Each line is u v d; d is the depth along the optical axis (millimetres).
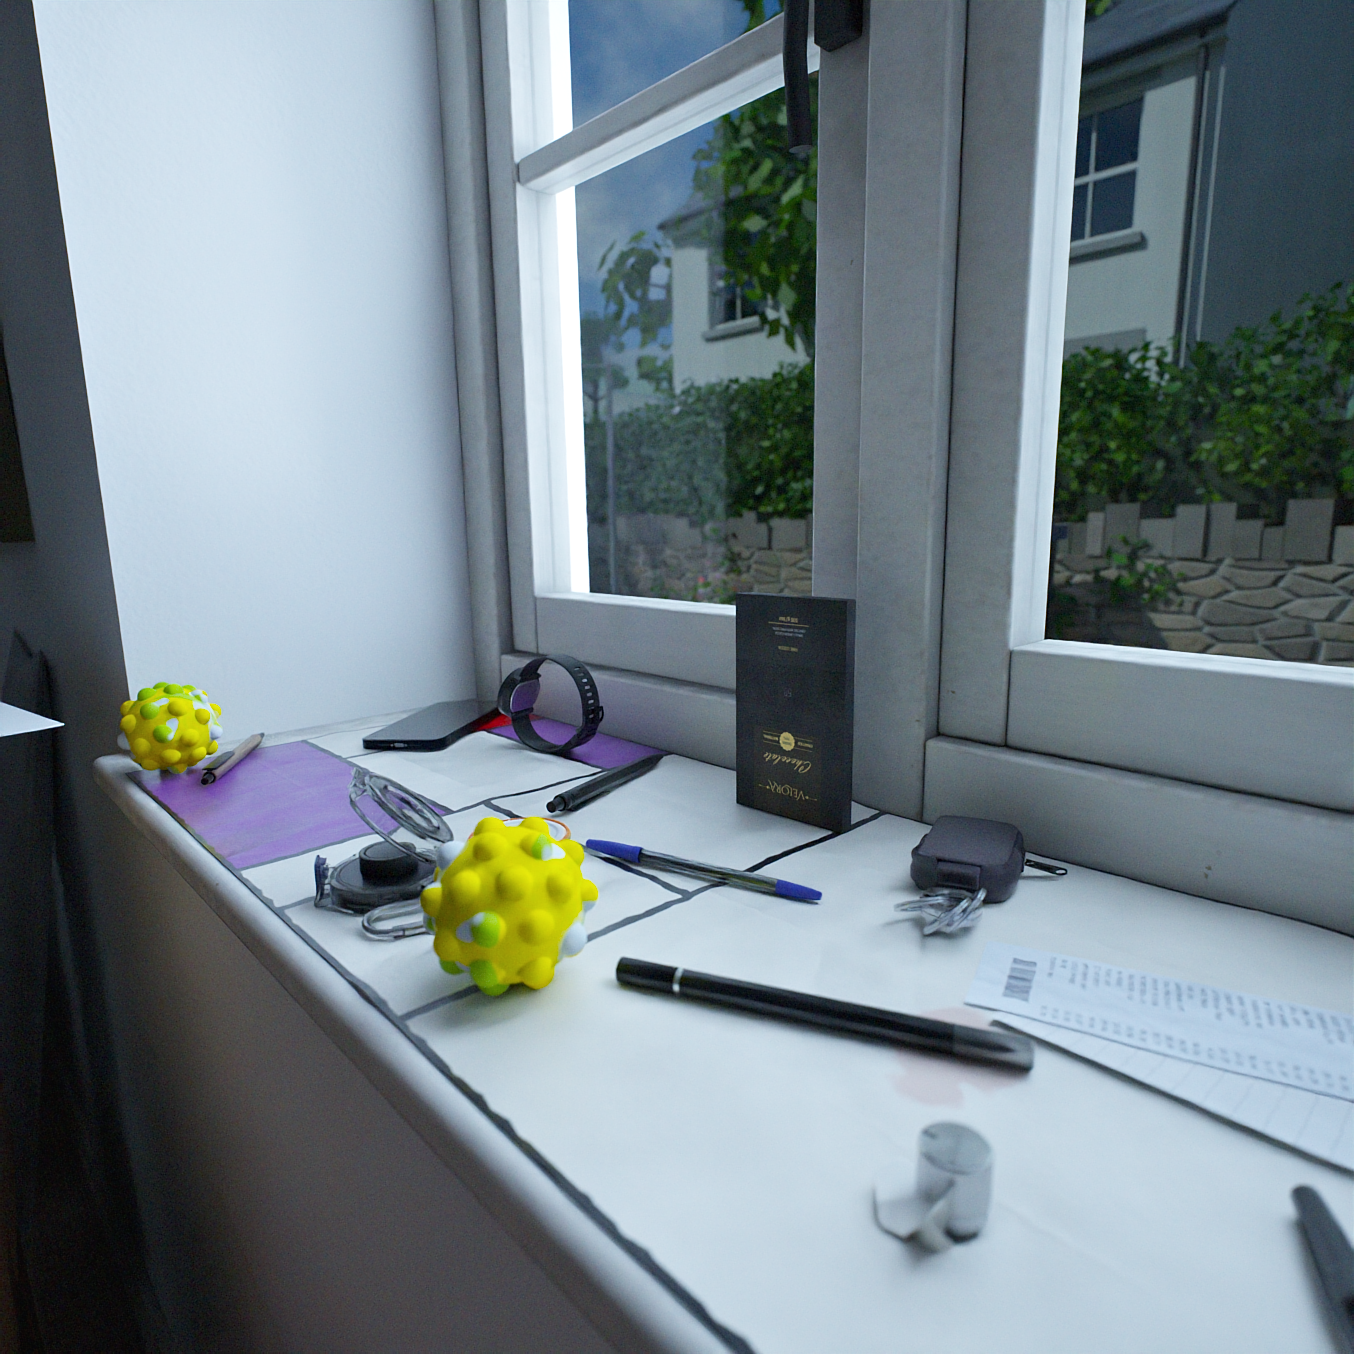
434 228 789
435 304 799
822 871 437
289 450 728
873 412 494
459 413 825
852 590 539
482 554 831
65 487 748
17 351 833
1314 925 370
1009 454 454
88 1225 1331
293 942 377
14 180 720
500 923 305
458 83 749
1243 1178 235
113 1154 1208
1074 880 424
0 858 961
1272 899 383
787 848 468
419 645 832
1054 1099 267
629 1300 206
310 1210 498
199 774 626
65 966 1328
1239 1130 250
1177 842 408
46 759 964
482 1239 327
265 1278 610
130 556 659
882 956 350
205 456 685
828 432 536
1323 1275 197
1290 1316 195
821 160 512
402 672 823
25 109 647
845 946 359
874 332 487
